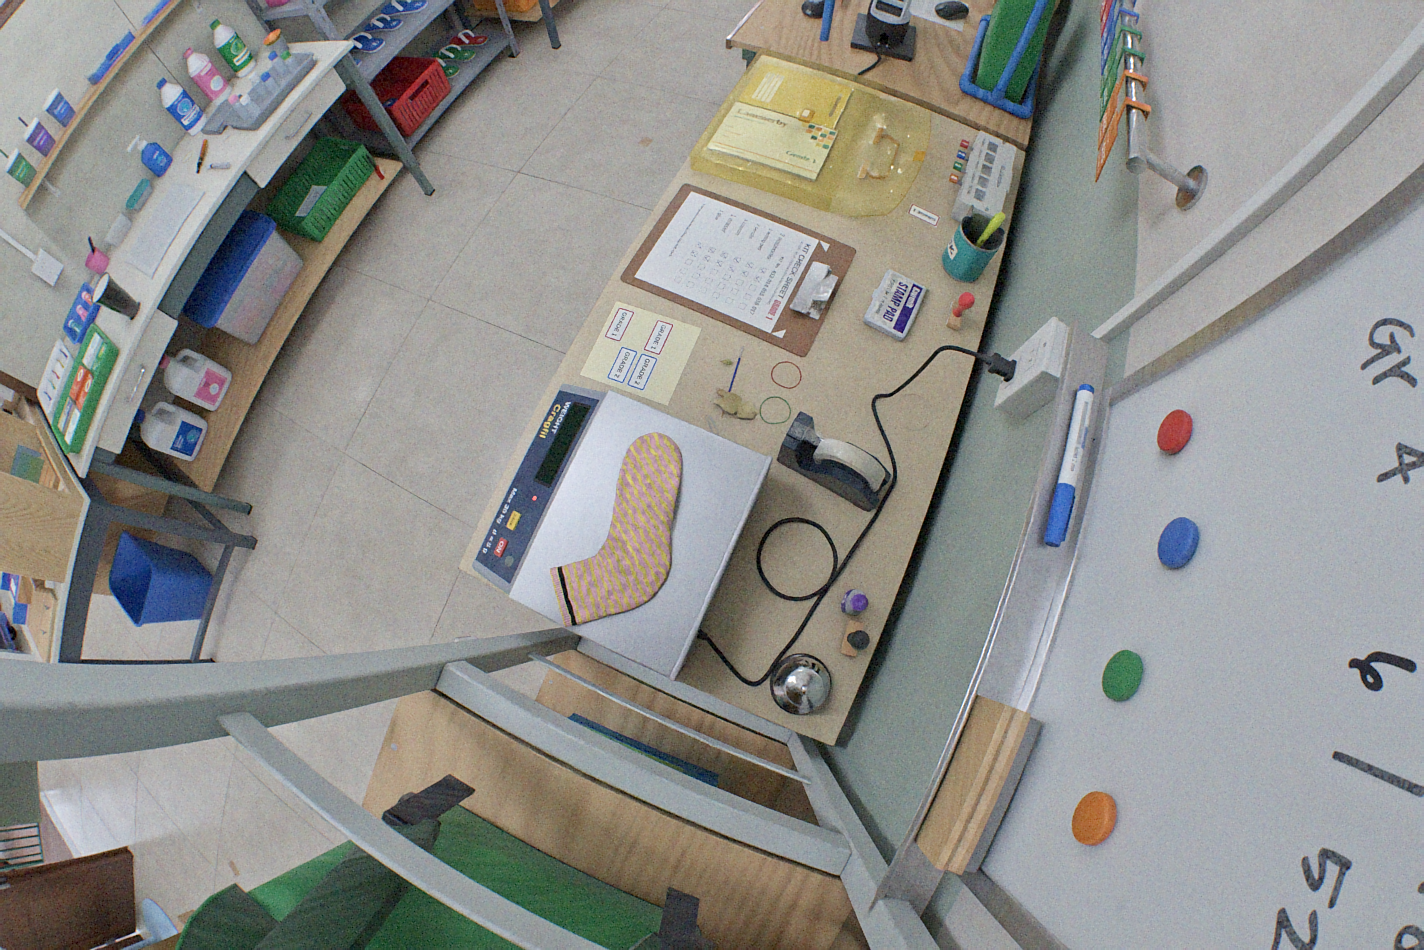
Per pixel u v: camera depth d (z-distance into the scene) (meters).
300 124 1.083
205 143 0.993
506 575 0.676
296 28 1.227
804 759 0.700
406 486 1.542
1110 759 0.241
